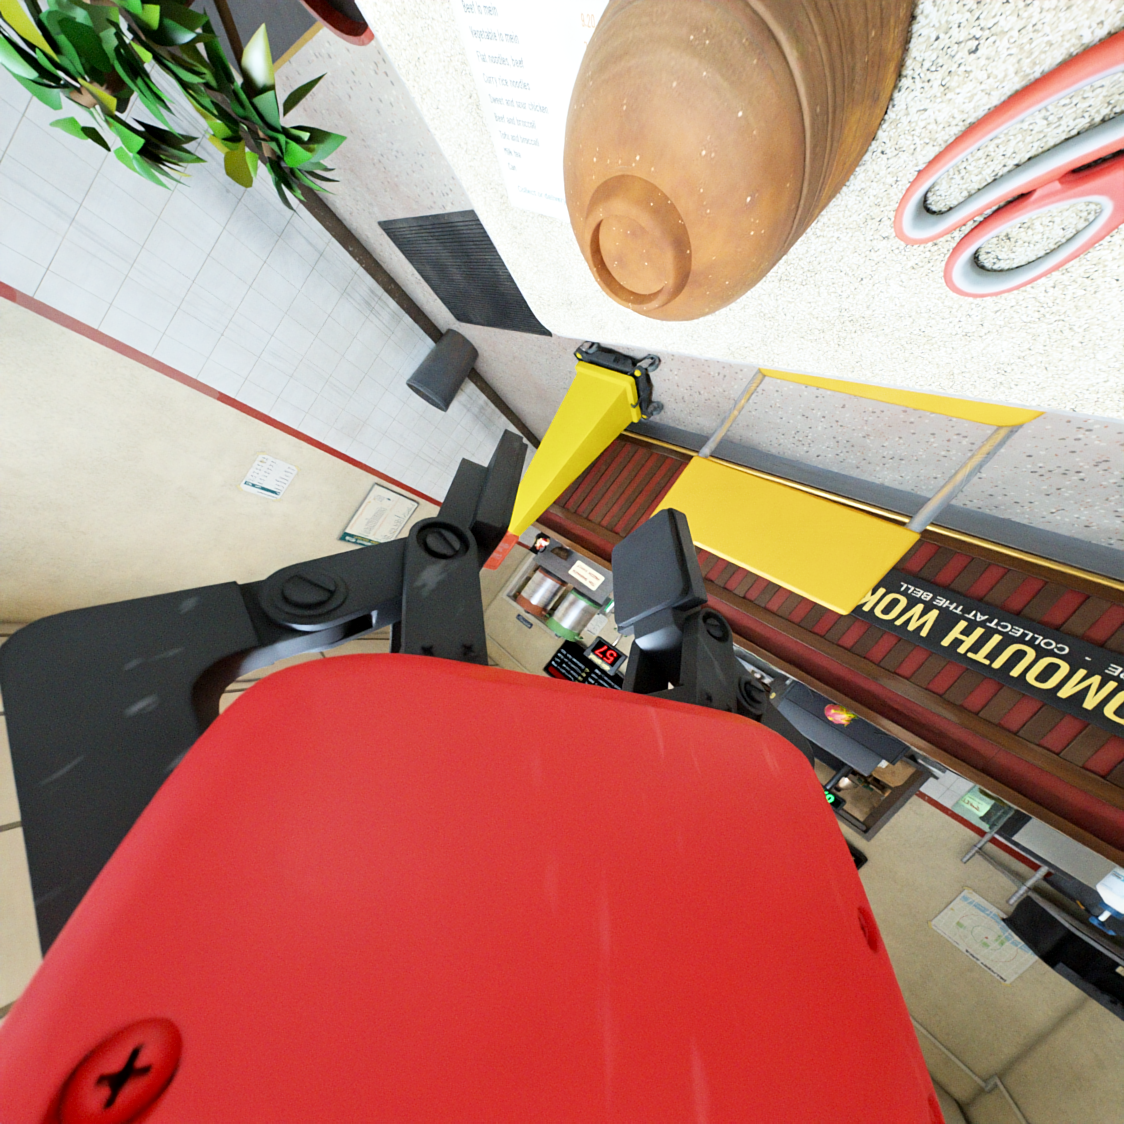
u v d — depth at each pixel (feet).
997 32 0.348
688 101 0.356
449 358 7.202
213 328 5.352
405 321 7.057
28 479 4.974
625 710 0.165
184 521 6.464
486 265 4.642
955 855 7.839
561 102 0.600
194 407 5.701
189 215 4.639
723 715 0.206
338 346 6.541
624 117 0.388
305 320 6.019
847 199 0.519
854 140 0.414
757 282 0.531
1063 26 0.329
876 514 4.246
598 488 6.208
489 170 0.801
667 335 0.976
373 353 6.994
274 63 3.515
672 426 5.942
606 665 5.560
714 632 0.276
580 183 0.473
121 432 5.318
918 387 0.724
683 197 0.417
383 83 3.095
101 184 4.112
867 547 1.656
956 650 3.632
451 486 0.245
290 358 6.170
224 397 5.876
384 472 8.608
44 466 5.005
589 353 4.914
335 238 5.698
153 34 1.489
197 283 5.004
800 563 1.774
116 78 1.740
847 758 4.265
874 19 0.341
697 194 0.411
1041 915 6.650
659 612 0.304
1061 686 3.261
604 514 5.991
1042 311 0.516
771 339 0.808
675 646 0.291
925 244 0.518
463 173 0.847
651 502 5.648
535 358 6.382
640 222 0.444
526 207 0.825
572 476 5.425
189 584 7.106
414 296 6.741
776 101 0.348
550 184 0.744
